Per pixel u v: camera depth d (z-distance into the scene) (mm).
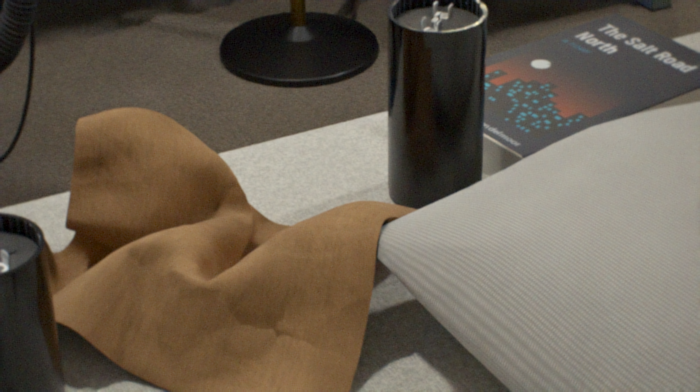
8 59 1546
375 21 2395
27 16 1527
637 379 626
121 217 807
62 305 747
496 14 2410
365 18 2404
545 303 670
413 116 845
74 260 838
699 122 741
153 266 763
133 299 763
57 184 1995
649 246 663
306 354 754
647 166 712
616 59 984
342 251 761
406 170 864
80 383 754
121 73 2258
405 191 872
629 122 765
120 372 761
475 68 836
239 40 2303
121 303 761
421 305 806
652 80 959
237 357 749
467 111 845
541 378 665
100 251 834
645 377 624
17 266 651
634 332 637
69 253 840
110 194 810
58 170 2025
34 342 656
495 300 689
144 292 762
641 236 669
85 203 808
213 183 830
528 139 899
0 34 1535
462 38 821
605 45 1001
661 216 676
